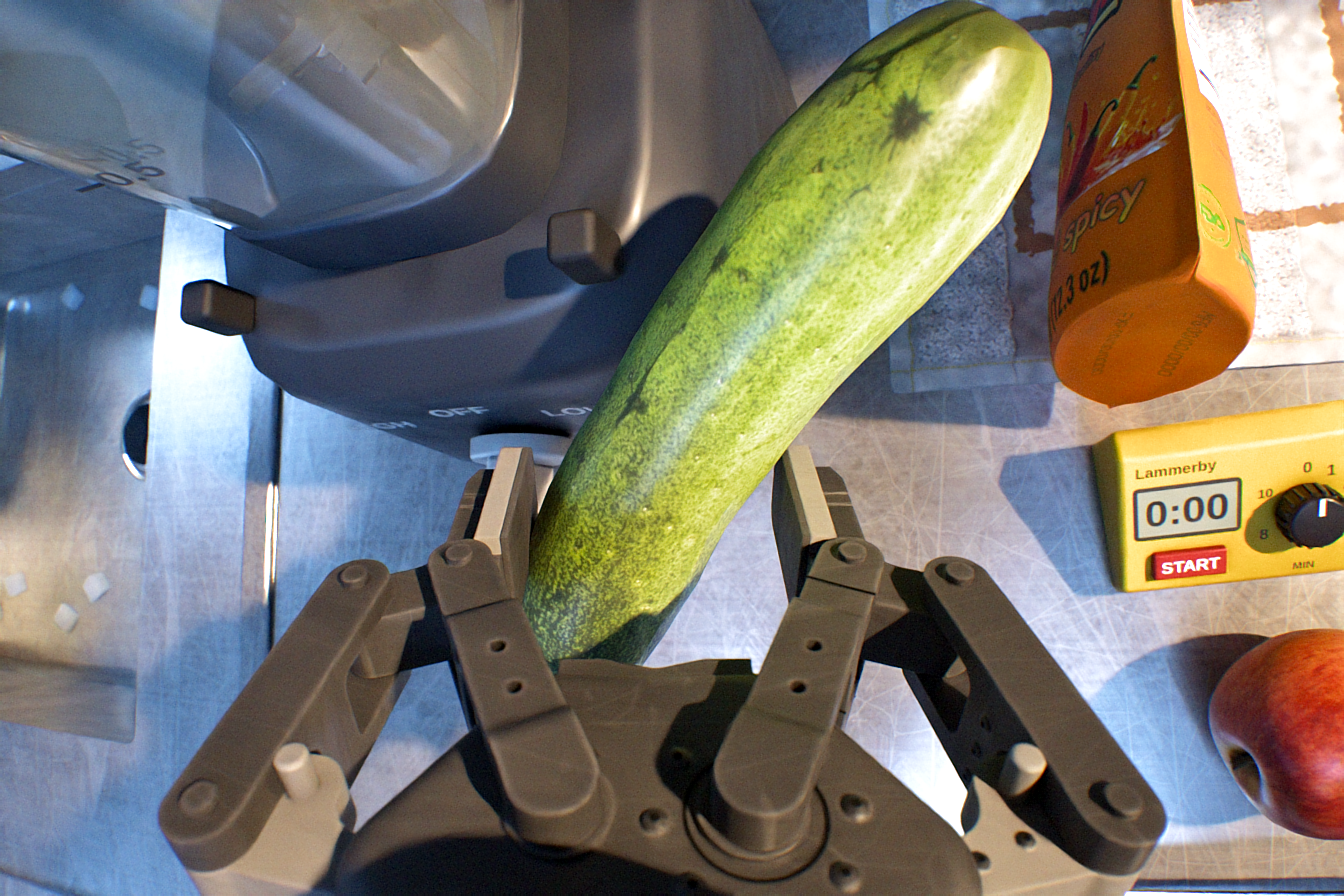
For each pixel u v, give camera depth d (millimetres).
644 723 117
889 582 148
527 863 99
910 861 97
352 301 252
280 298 263
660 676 125
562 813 95
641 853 99
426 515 434
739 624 367
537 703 113
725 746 103
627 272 226
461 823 104
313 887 102
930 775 331
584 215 202
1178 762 299
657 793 107
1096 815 100
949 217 143
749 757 101
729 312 152
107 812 507
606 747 114
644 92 225
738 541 372
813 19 387
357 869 98
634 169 222
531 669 119
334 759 129
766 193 149
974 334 341
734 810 96
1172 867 295
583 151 228
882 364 357
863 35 377
